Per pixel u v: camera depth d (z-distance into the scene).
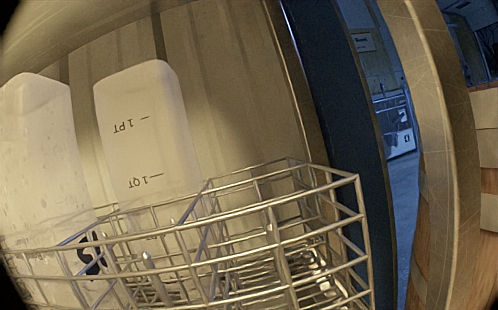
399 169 3.363
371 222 0.437
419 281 0.314
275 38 0.374
